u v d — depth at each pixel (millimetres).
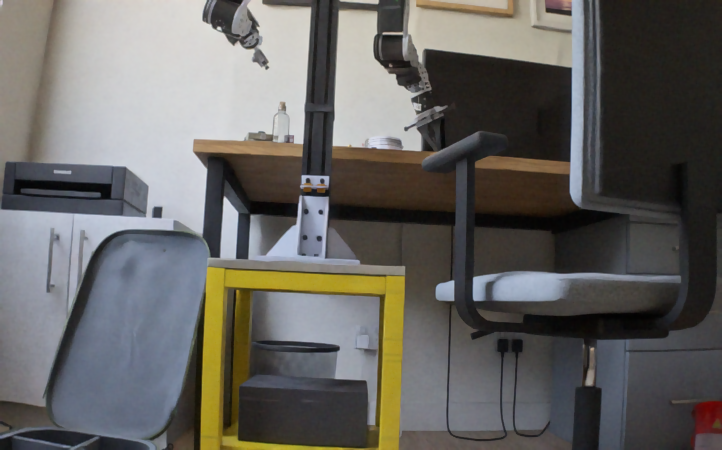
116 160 2130
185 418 1874
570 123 2081
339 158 1402
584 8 866
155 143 2147
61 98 2140
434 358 2132
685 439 1547
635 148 854
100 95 2152
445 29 2270
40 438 1027
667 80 880
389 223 2173
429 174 1518
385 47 1396
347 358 2112
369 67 2232
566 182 1523
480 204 1915
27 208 1685
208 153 1391
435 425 2092
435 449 1809
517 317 2168
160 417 1100
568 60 2293
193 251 1351
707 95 909
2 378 1571
